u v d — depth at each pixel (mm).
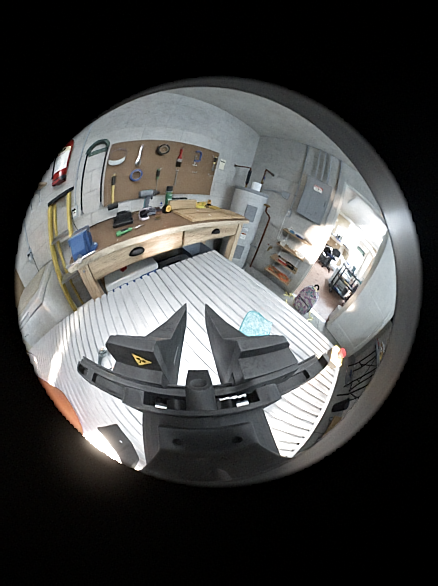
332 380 211
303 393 201
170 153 636
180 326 88
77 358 118
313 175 844
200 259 573
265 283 1951
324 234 1159
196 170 960
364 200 410
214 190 1343
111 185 492
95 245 370
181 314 95
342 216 2583
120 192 619
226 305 428
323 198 884
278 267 1884
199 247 1667
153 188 818
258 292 504
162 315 334
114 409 84
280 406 180
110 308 299
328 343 347
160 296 379
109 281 624
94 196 431
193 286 443
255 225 1509
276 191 1345
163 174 780
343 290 2140
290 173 1064
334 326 1320
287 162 979
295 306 1688
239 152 1055
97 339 203
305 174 920
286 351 50
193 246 1577
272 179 1299
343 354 224
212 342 92
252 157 1233
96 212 544
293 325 399
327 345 339
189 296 407
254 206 1292
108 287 603
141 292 369
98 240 428
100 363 153
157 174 697
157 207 988
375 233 1033
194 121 405
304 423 105
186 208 1043
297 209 1222
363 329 801
